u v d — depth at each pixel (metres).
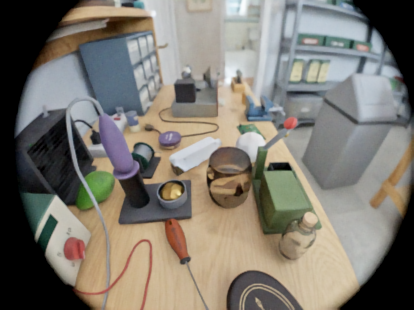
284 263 0.243
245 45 6.804
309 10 1.466
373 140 1.033
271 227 0.264
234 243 0.270
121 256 0.251
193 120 0.583
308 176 1.440
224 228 0.290
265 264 0.243
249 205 0.325
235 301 0.180
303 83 1.761
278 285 0.191
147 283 0.221
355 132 0.971
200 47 3.200
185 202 0.318
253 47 6.355
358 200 1.225
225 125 0.555
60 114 0.303
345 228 1.061
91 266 0.235
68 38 0.412
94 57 0.478
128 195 0.284
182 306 0.203
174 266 0.243
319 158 1.318
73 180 0.335
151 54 0.701
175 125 0.559
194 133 0.521
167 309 0.199
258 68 1.801
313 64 1.633
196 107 0.572
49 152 0.293
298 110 1.996
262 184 0.297
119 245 0.265
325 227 0.284
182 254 0.239
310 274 0.228
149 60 0.691
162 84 0.869
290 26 1.559
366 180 1.377
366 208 1.164
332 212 1.163
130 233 0.282
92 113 0.600
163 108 0.660
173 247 0.248
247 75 3.782
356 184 1.349
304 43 1.462
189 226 0.294
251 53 6.026
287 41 1.646
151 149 0.395
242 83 0.796
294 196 0.250
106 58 0.484
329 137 1.187
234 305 0.176
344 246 0.968
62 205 0.214
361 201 1.216
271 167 0.350
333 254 0.247
